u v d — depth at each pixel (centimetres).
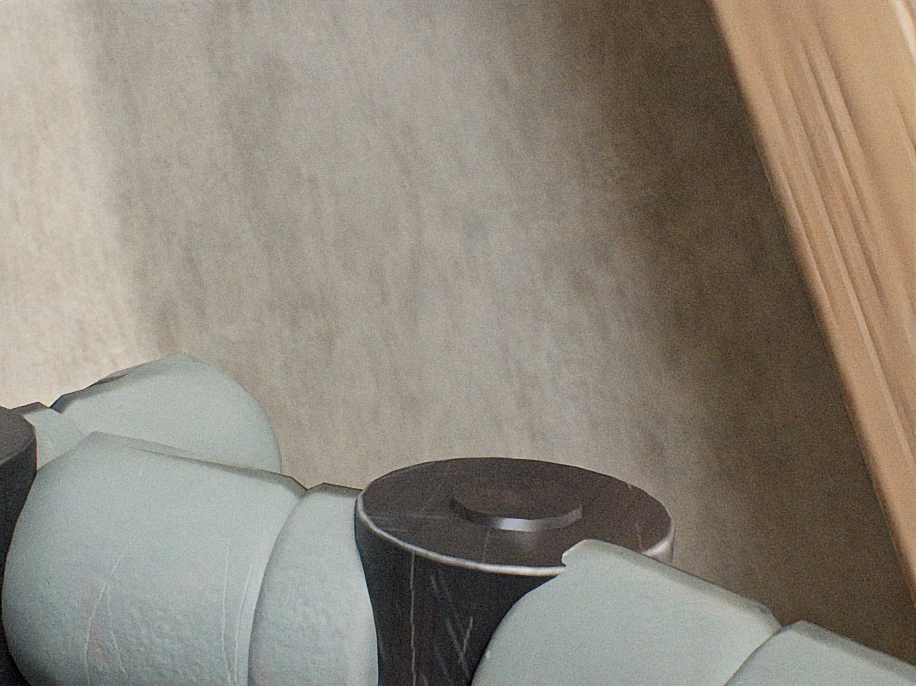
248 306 37.5
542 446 33.5
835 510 30.4
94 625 7.7
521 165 34.4
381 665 7.3
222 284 38.0
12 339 41.1
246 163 38.0
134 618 7.6
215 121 38.6
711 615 6.4
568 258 33.6
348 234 36.4
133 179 39.6
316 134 37.1
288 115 37.5
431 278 35.2
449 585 6.9
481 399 34.3
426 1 36.0
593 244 33.4
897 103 15.2
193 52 39.1
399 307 35.5
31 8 41.9
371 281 36.0
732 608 6.4
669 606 6.5
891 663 5.9
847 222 15.3
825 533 30.4
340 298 36.3
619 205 33.2
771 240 31.5
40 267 40.9
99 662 7.7
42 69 41.5
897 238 15.1
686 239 32.4
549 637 6.6
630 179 33.1
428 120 35.7
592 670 6.4
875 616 29.8
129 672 7.7
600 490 7.9
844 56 15.5
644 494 7.9
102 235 40.0
